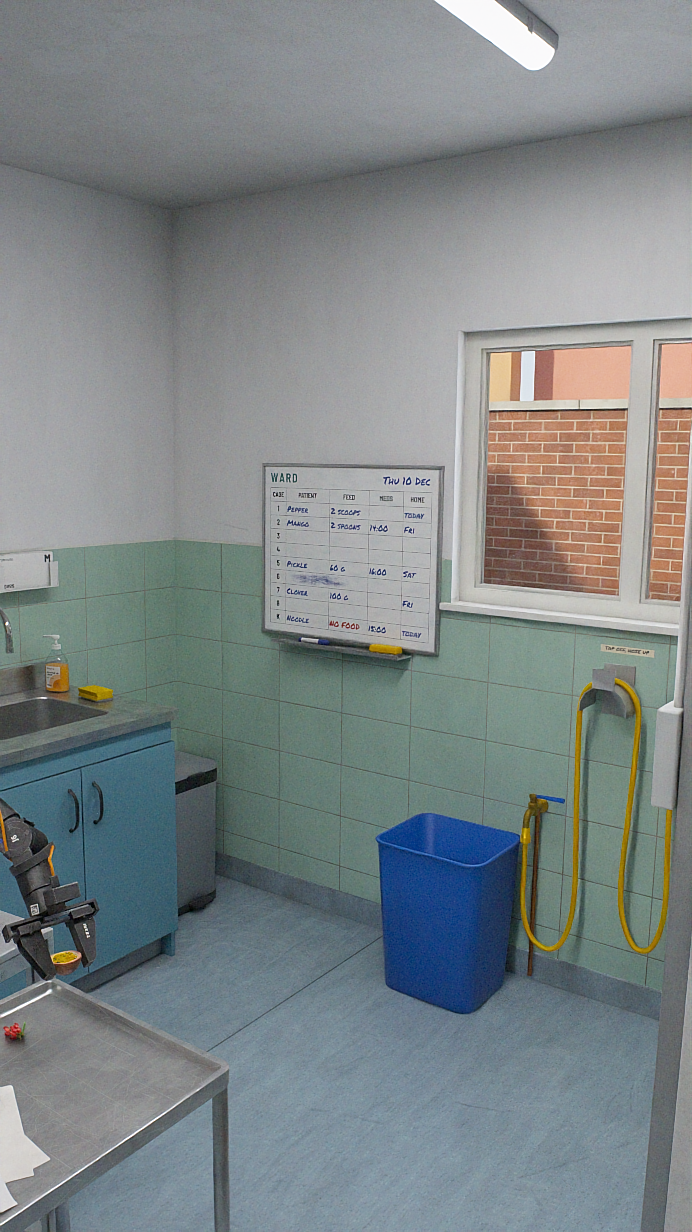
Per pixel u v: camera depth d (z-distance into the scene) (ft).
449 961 10.191
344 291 11.372
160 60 7.882
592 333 9.913
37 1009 5.377
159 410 12.972
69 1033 5.155
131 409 12.584
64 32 7.337
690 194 9.020
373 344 11.228
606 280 9.582
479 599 11.025
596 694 10.154
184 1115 4.539
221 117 9.233
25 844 5.102
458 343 10.608
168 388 13.060
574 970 10.640
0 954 5.855
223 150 10.241
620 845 10.188
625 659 9.929
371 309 11.188
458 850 11.140
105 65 7.982
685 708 4.699
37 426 11.458
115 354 12.280
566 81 8.205
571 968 10.658
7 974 5.908
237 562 12.819
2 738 10.908
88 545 12.241
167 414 13.094
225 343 12.508
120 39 7.472
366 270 11.166
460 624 10.996
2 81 8.311
